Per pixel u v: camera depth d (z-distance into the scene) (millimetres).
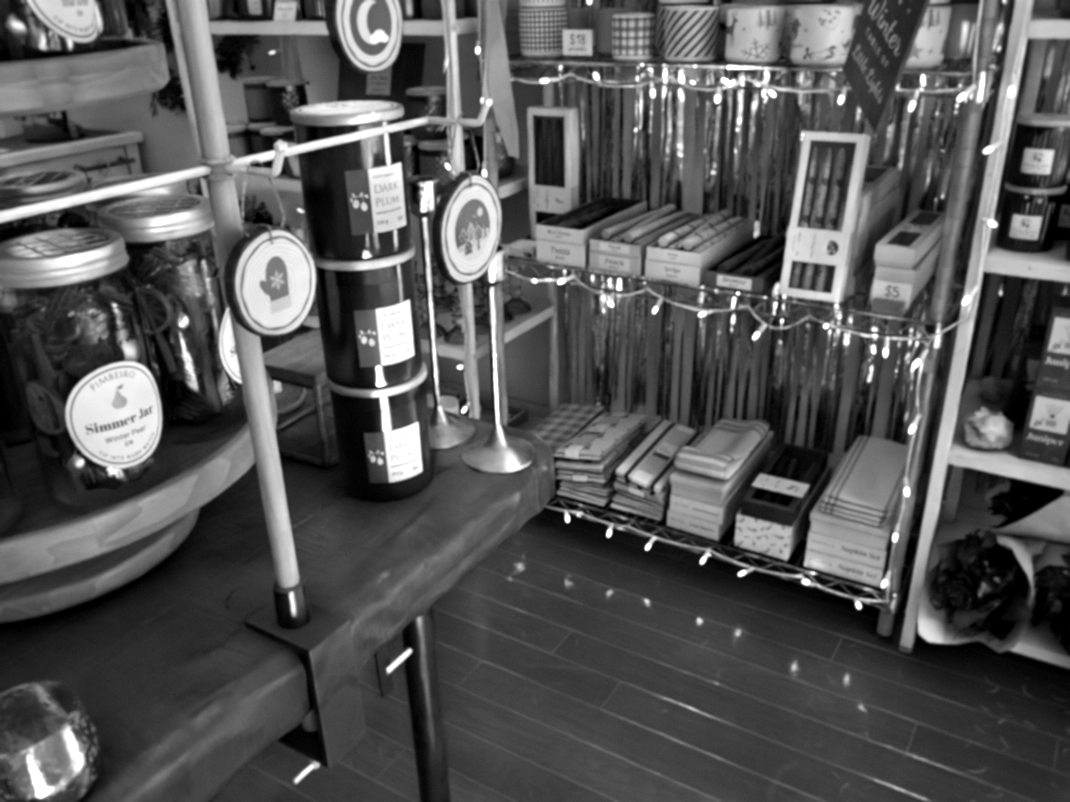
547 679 1659
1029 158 1337
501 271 782
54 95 526
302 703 633
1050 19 1242
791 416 2080
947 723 1534
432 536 749
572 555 2010
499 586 1916
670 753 1494
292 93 2091
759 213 1938
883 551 1667
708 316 2097
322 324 744
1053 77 1573
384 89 2072
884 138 1755
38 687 520
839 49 1401
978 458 1490
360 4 531
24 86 511
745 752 1491
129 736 556
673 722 1556
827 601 1839
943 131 1683
